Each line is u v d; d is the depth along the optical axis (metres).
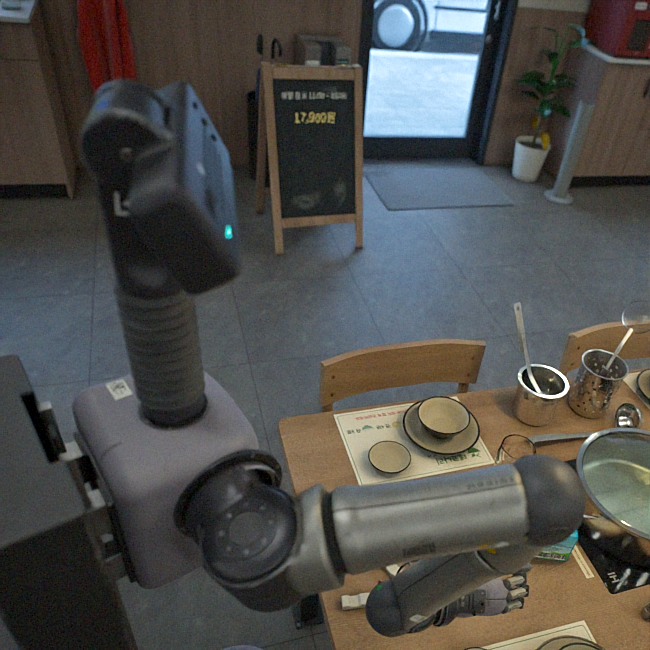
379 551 0.576
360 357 1.418
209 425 0.629
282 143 2.976
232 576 0.553
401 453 1.272
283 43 3.551
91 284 2.810
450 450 1.293
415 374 1.524
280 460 2.182
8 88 2.917
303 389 2.471
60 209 3.266
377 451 1.268
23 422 0.559
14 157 3.114
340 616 1.006
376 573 1.073
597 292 3.342
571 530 0.598
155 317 0.530
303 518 0.568
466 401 1.438
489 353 2.808
